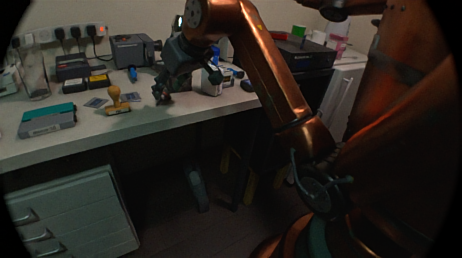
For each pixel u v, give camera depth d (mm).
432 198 194
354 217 445
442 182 181
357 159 228
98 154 637
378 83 252
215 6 305
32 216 511
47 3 640
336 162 262
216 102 634
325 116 1047
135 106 563
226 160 1347
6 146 376
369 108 271
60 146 416
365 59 1119
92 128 466
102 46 850
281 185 1396
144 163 1338
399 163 183
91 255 754
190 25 336
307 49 767
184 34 362
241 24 355
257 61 354
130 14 840
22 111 482
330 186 266
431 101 142
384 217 258
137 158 1301
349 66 941
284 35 851
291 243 611
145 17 881
